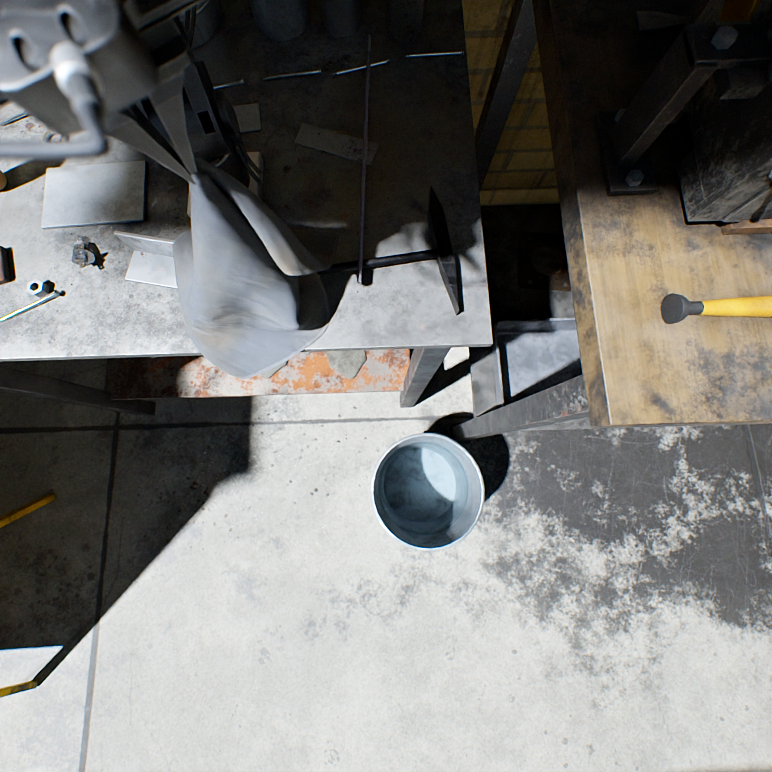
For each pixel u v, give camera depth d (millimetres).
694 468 1187
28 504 1112
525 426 642
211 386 1037
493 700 1073
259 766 1048
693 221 383
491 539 1154
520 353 993
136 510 1180
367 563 1144
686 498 1171
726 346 358
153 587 1138
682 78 301
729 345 358
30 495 1192
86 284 463
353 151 491
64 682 1092
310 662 1095
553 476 1187
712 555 1139
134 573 1146
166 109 222
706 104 345
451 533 982
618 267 375
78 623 1121
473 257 465
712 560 1136
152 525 1171
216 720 1070
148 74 142
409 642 1103
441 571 1138
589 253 378
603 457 1196
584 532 1155
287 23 509
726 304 345
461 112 505
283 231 332
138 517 1176
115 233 432
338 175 488
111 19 123
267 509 1177
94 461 1210
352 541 1157
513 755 1047
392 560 1145
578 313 394
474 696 1075
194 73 320
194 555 1154
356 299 456
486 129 781
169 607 1127
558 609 1115
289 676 1089
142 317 454
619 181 384
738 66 292
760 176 310
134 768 1050
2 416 1241
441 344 444
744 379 352
